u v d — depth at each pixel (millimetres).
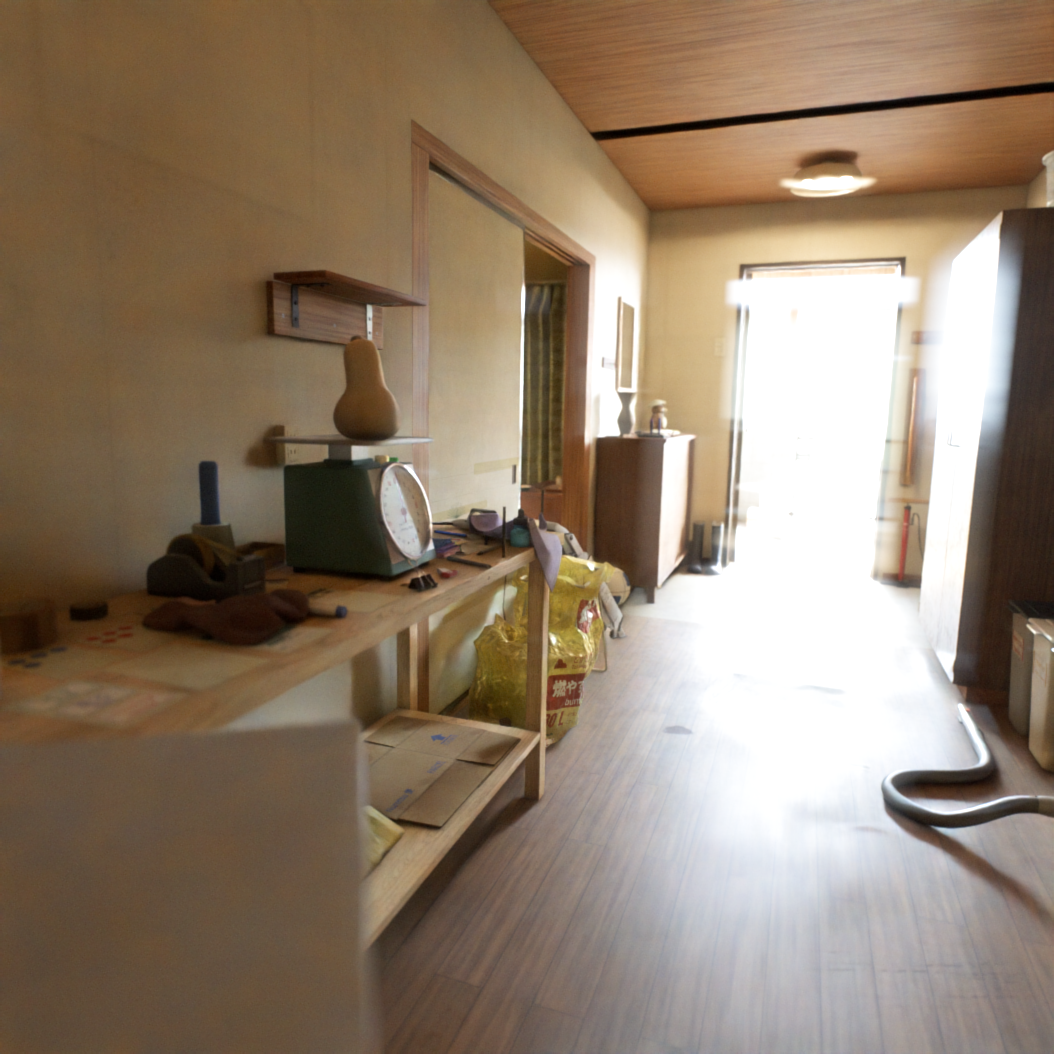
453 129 2394
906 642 3676
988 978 1485
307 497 1476
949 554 3165
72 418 1221
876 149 3914
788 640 3672
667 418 5369
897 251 4737
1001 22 2632
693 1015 1380
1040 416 2714
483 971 1478
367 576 1496
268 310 1634
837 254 4856
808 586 4828
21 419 1141
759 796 2173
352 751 529
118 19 1249
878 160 4082
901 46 2816
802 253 4926
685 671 3206
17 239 1117
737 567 5377
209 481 1399
